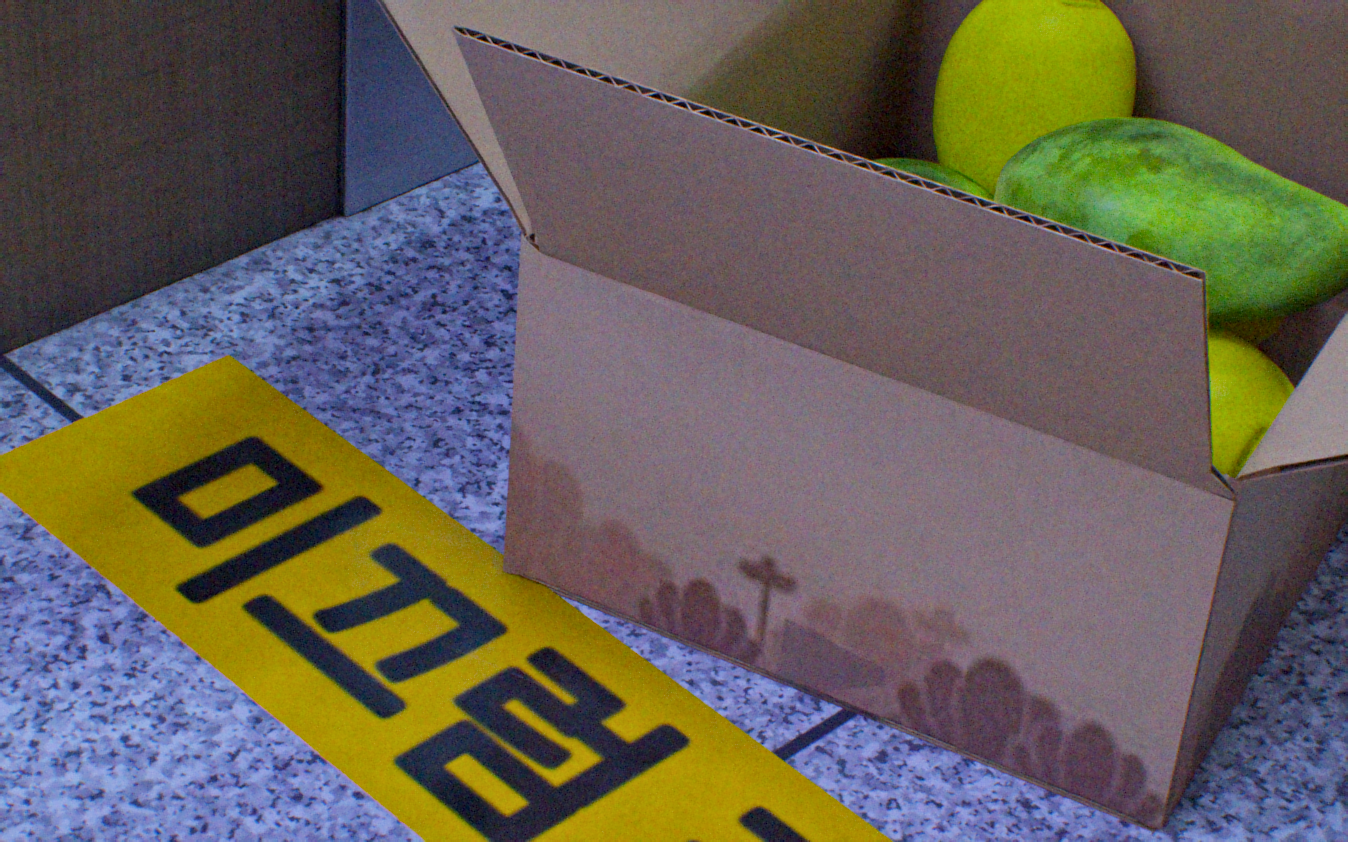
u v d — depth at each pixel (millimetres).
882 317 889
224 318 1153
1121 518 910
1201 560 904
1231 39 1166
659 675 1007
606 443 992
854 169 818
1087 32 1143
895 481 943
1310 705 1021
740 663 1013
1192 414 851
